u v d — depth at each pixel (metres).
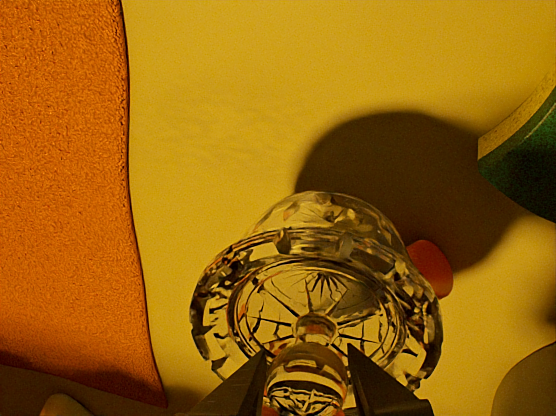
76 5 0.325
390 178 0.360
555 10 0.281
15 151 0.402
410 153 0.347
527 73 0.303
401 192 0.364
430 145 0.341
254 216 0.399
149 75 0.350
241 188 0.387
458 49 0.303
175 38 0.332
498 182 0.313
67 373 0.559
